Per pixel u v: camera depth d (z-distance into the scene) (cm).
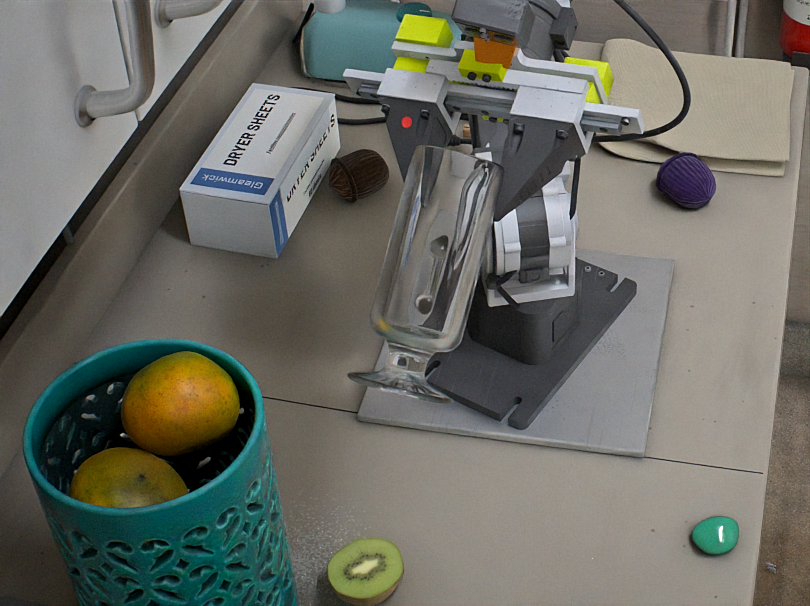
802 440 237.0
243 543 88.5
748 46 211.8
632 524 110.9
